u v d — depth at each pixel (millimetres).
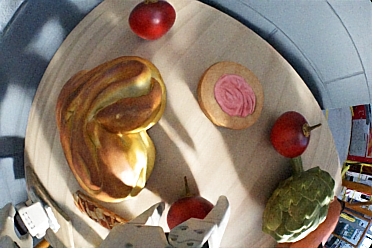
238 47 158
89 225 139
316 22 97
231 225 155
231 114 137
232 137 156
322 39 124
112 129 105
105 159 96
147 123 119
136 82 109
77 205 125
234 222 155
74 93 98
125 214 145
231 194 155
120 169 102
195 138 153
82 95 100
